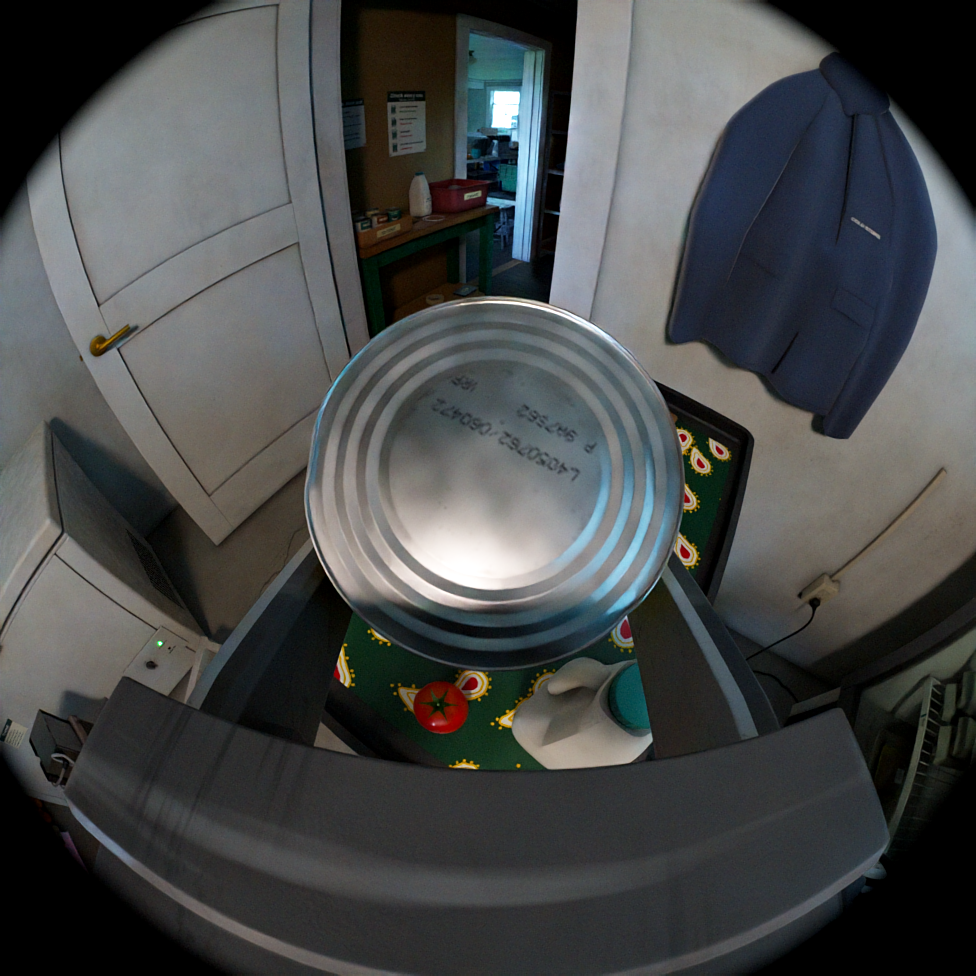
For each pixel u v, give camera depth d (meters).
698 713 0.052
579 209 0.663
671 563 0.081
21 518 0.453
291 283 1.151
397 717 0.390
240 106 0.561
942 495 0.464
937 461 0.447
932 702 0.457
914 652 0.486
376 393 0.077
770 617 1.099
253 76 0.504
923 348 0.371
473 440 0.075
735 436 0.676
